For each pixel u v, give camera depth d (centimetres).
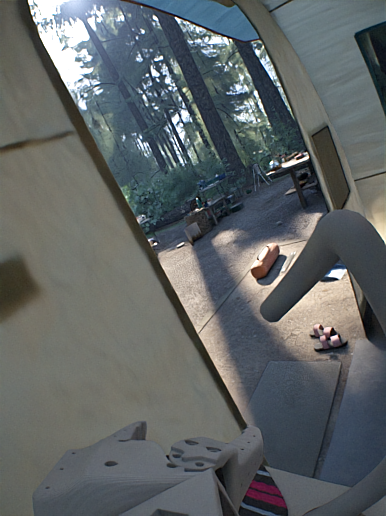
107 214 47.2
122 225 48.7
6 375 33.4
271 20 129.6
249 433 15.5
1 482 30.5
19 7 38.9
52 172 41.0
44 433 35.5
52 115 41.9
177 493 7.8
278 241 379.0
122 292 46.9
